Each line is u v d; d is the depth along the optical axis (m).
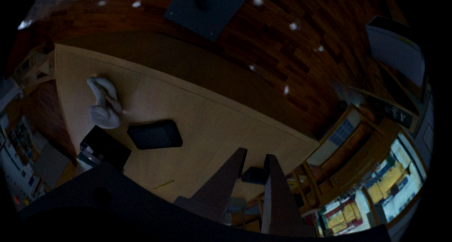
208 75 0.327
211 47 0.877
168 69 0.246
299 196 2.649
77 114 0.268
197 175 0.425
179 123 0.296
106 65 0.203
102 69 0.206
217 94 0.255
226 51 0.897
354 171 0.729
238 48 0.882
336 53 0.813
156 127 0.285
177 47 0.490
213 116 0.286
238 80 0.440
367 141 1.500
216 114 0.283
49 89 0.856
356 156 1.681
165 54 0.330
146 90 0.245
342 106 1.075
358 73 0.883
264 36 0.817
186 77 0.251
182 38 0.827
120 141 0.332
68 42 0.157
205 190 0.066
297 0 0.599
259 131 0.314
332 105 1.159
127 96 0.250
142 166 0.402
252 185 0.482
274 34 0.801
